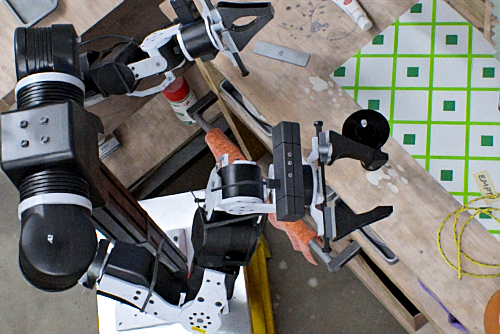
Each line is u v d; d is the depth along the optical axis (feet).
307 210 7.907
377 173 5.355
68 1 6.157
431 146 5.343
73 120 4.577
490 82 5.412
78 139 4.599
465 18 5.592
